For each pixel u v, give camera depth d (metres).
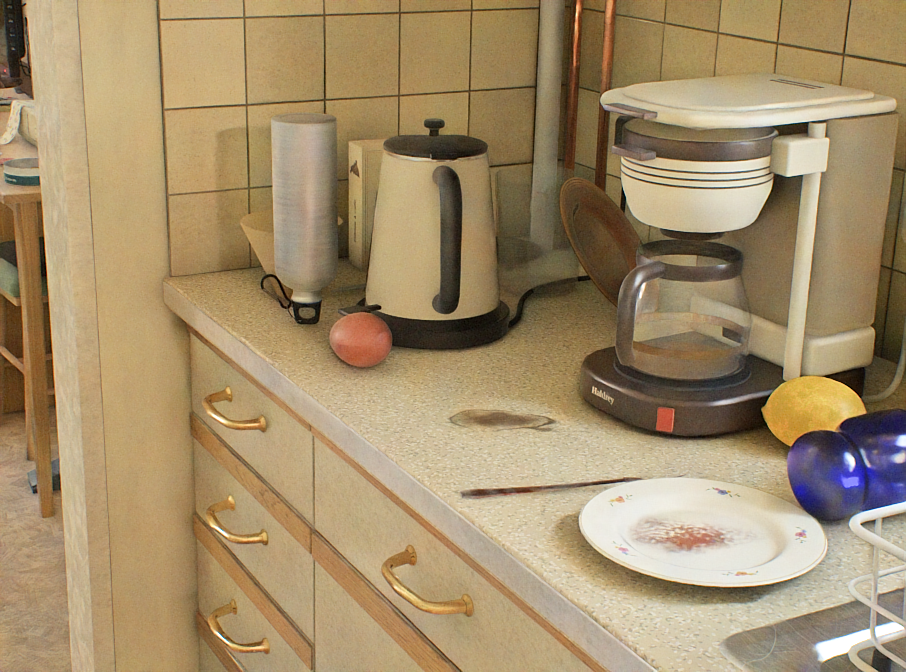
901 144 1.574
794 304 1.431
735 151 1.347
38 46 1.821
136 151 1.838
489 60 2.033
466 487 1.299
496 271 1.694
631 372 1.462
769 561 1.151
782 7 1.704
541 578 1.151
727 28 1.792
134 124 1.827
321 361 1.607
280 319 1.745
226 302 1.804
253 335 1.686
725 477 1.335
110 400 1.918
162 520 2.005
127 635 2.031
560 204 1.731
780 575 1.119
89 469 1.931
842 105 1.376
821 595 1.129
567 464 1.353
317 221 1.658
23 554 3.116
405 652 1.470
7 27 4.091
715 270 1.404
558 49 1.969
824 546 1.168
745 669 1.021
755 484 1.322
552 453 1.377
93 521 1.955
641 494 1.257
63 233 1.847
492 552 1.213
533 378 1.571
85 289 1.857
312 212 1.652
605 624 1.079
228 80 1.859
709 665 1.027
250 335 1.686
